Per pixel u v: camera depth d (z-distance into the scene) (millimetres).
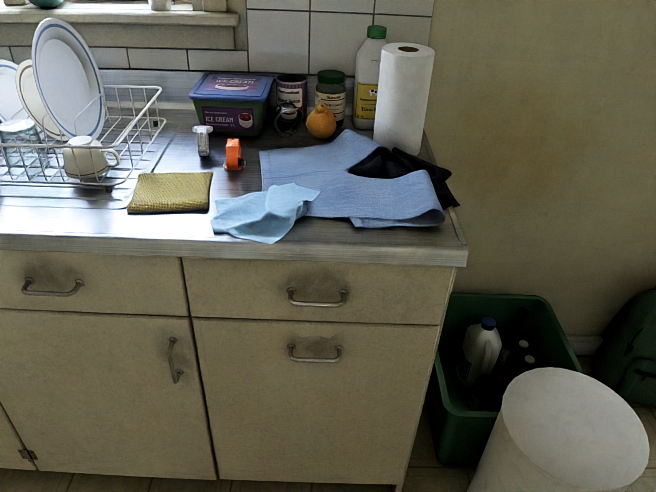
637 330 1573
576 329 1829
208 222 901
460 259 866
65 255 896
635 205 1519
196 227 887
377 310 965
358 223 905
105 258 899
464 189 1495
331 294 943
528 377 1117
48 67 999
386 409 1143
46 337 1021
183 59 1273
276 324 990
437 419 1488
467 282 1703
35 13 1179
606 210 1531
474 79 1304
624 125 1370
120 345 1031
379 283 926
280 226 895
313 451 1245
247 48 1265
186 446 1240
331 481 1327
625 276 1682
